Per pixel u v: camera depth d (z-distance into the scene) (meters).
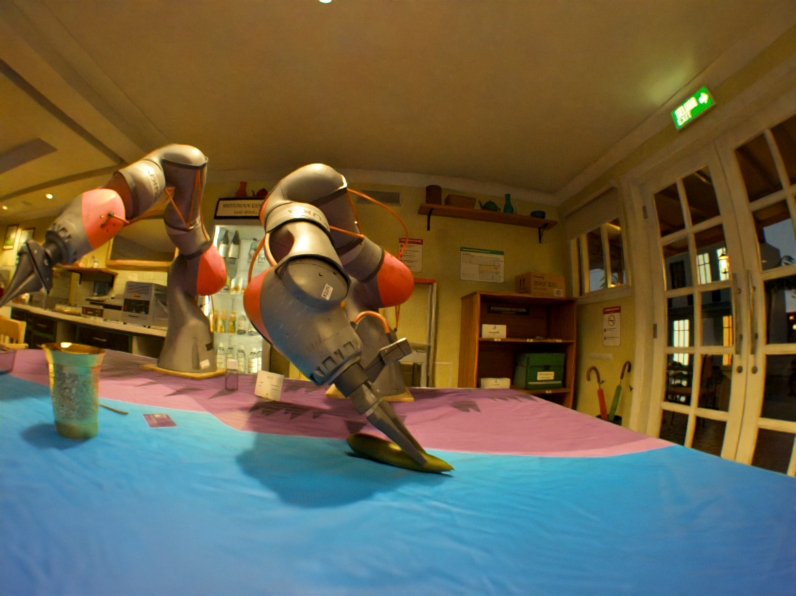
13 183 1.612
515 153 2.191
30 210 2.380
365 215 2.702
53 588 0.055
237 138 2.108
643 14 0.724
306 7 1.018
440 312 2.634
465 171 2.575
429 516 0.284
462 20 1.079
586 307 2.337
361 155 2.427
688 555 0.126
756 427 0.732
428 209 2.601
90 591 0.075
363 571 0.189
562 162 2.190
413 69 1.454
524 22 1.018
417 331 2.604
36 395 0.334
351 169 2.661
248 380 1.012
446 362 2.585
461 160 2.402
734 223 0.978
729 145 0.916
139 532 0.163
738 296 0.970
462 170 2.563
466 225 2.744
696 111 1.011
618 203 1.903
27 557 0.060
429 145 2.228
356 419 0.678
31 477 0.143
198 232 0.923
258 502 0.277
